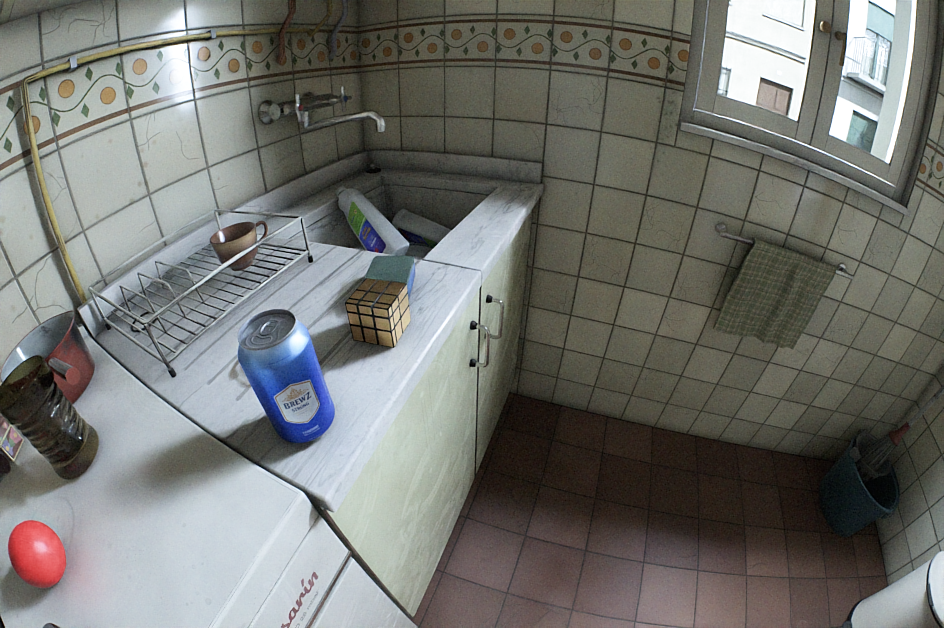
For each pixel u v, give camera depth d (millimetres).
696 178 844
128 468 253
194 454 283
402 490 526
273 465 303
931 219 541
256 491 265
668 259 1004
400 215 993
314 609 300
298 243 676
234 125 634
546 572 960
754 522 1013
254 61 611
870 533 833
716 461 1244
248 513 247
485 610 868
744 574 867
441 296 531
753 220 838
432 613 855
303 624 280
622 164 900
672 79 722
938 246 560
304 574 280
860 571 728
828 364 953
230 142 641
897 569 619
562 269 1149
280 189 807
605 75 778
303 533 274
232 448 315
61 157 302
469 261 616
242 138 667
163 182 517
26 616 90
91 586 151
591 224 1031
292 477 295
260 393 275
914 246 613
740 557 919
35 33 159
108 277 451
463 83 905
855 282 776
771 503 1060
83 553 170
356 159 1062
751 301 906
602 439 1360
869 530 845
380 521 465
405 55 896
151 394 333
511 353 1250
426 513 679
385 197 1101
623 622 814
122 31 307
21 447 223
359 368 412
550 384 1451
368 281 452
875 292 754
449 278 571
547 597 897
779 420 1157
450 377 641
